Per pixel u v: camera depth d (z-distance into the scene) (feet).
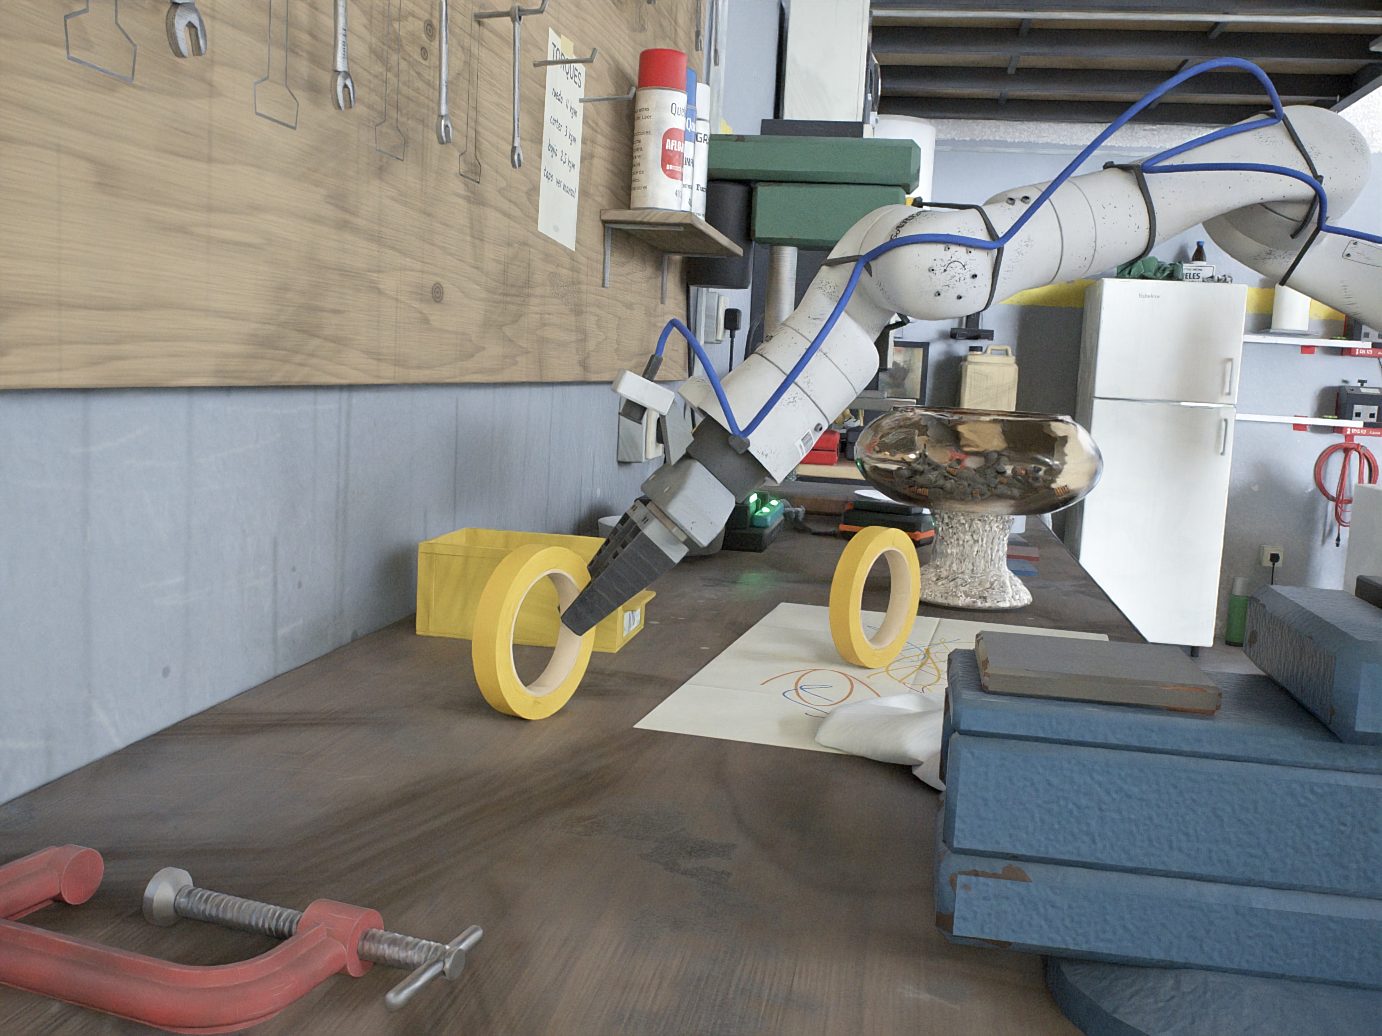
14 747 2.079
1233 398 17.535
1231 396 17.537
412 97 3.298
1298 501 19.479
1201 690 1.442
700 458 2.737
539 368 4.582
